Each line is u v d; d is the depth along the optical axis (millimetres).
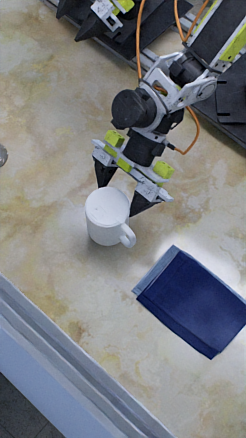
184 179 1258
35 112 1329
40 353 384
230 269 1169
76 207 1225
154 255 1180
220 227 1209
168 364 1085
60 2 1128
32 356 382
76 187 1246
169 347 1099
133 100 961
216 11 953
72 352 384
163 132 1046
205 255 1181
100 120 1322
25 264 1168
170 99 977
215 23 956
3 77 1372
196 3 2624
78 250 1182
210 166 1273
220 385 1069
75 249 1183
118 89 1361
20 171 1261
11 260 1171
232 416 1046
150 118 987
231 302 1125
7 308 396
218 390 1065
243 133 1256
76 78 1373
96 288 1148
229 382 1072
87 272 1162
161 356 1091
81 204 1228
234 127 1262
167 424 1039
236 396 1061
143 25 1386
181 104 994
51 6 1457
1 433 1820
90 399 372
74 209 1223
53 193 1239
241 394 1063
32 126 1312
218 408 1052
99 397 372
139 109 955
